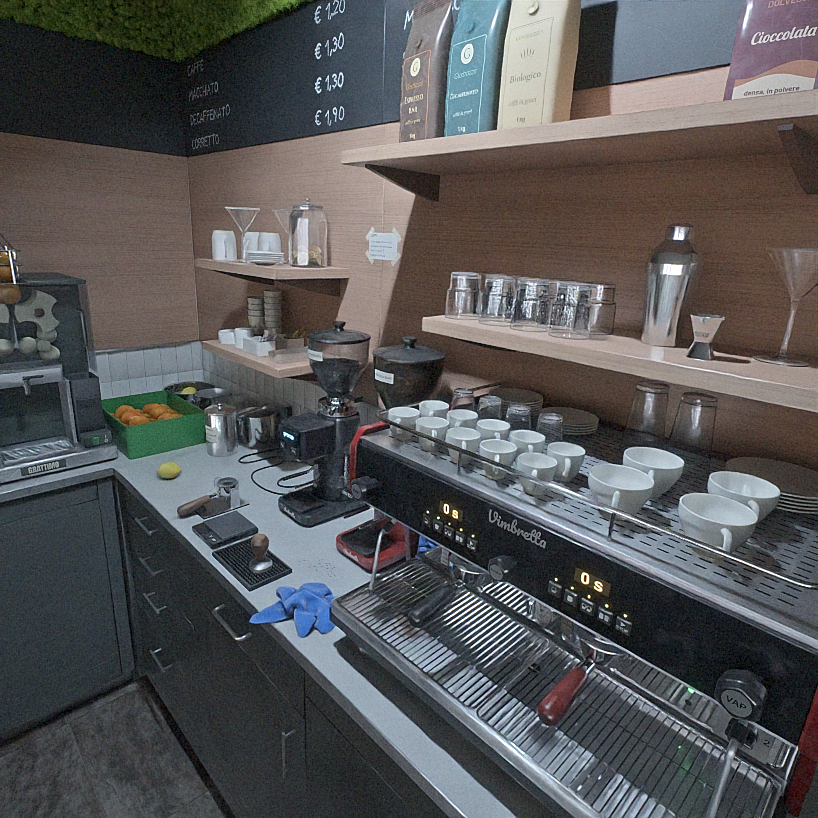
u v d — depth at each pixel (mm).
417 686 937
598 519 767
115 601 2068
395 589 1166
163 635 1891
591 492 776
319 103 1686
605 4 1032
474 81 1118
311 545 1495
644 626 675
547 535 758
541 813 818
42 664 1935
